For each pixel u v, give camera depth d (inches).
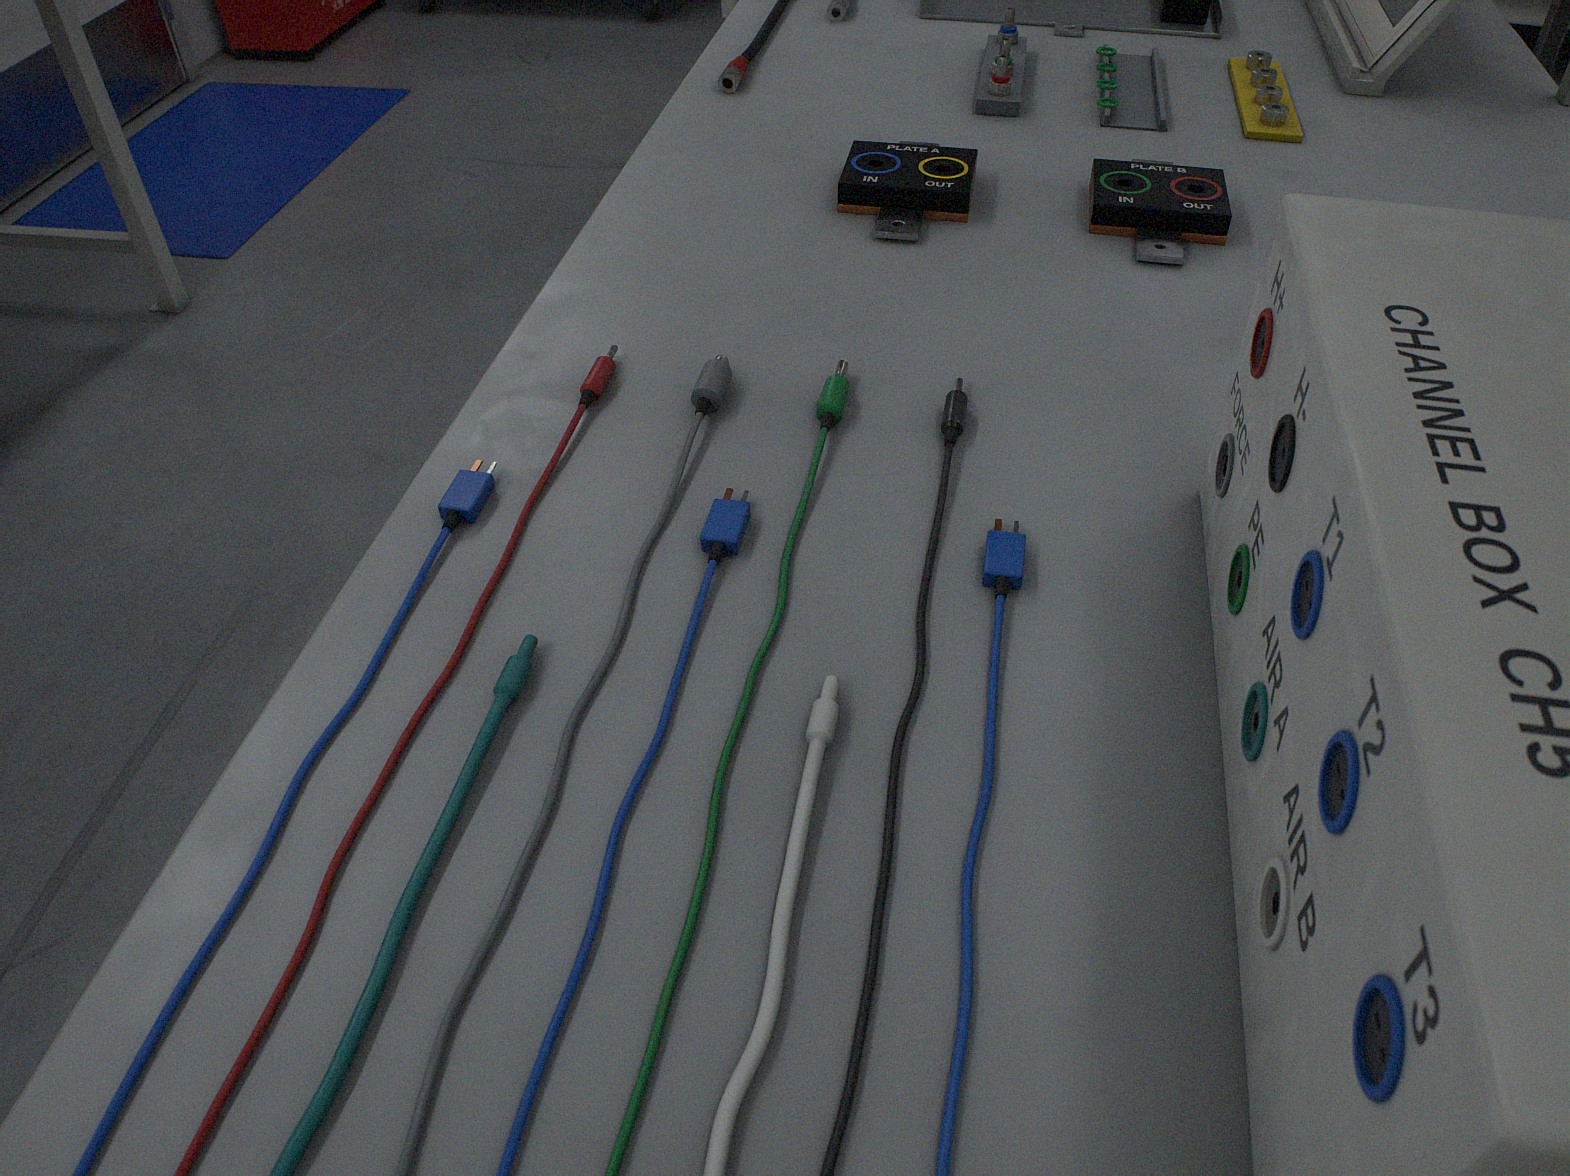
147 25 114.02
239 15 122.11
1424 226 16.52
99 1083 13.73
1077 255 27.79
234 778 17.02
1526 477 12.41
